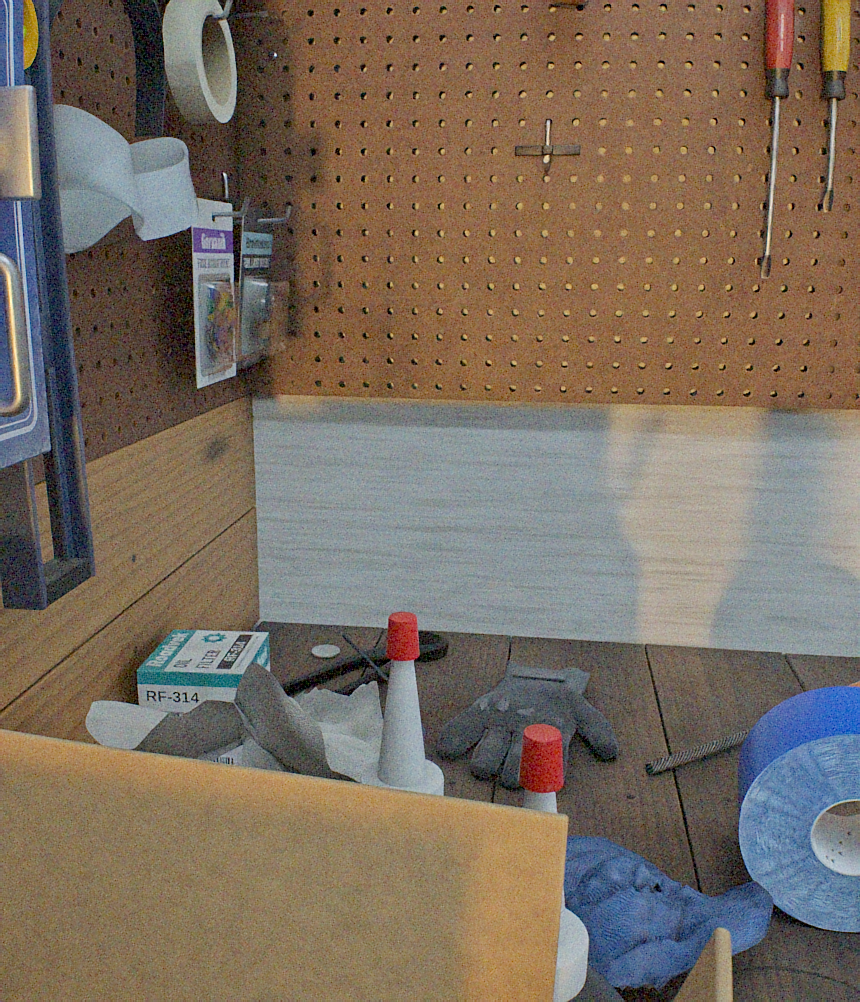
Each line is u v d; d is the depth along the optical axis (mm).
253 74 930
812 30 853
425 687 920
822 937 577
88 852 261
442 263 947
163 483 799
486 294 948
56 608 634
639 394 954
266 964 247
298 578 1075
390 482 1034
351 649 1008
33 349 414
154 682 727
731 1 857
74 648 661
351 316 972
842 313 908
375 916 241
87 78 641
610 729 811
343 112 927
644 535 1010
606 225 918
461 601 1055
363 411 1019
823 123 894
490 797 735
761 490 982
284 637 1039
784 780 569
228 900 250
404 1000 238
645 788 750
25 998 265
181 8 722
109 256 687
